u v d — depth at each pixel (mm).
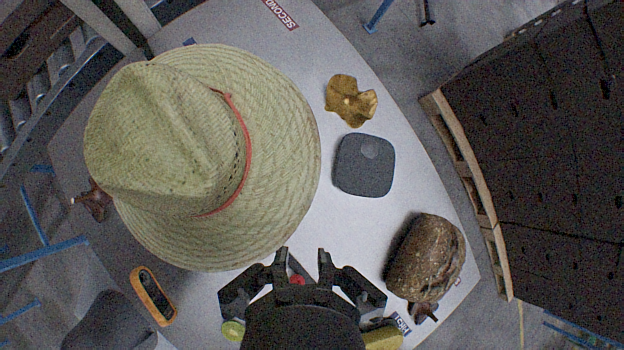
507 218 1144
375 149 313
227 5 287
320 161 315
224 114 187
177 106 135
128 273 258
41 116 218
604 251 439
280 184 282
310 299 136
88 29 226
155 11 283
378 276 337
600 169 398
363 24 1177
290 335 77
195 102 161
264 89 276
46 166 712
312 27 315
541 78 513
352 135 307
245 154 235
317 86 317
